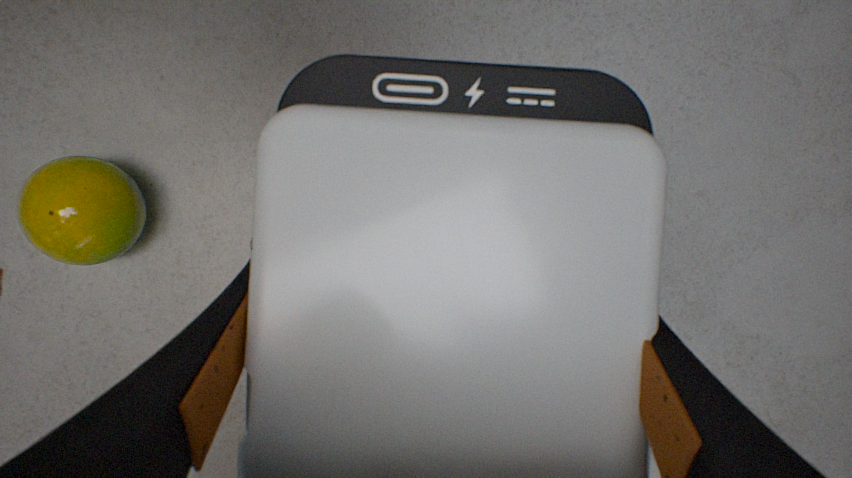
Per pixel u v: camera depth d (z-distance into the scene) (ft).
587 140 0.331
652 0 1.369
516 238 0.332
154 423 0.256
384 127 0.332
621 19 1.370
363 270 0.332
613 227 0.331
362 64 0.341
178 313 1.394
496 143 0.331
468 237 0.332
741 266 1.423
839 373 1.451
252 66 1.354
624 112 0.341
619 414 0.332
